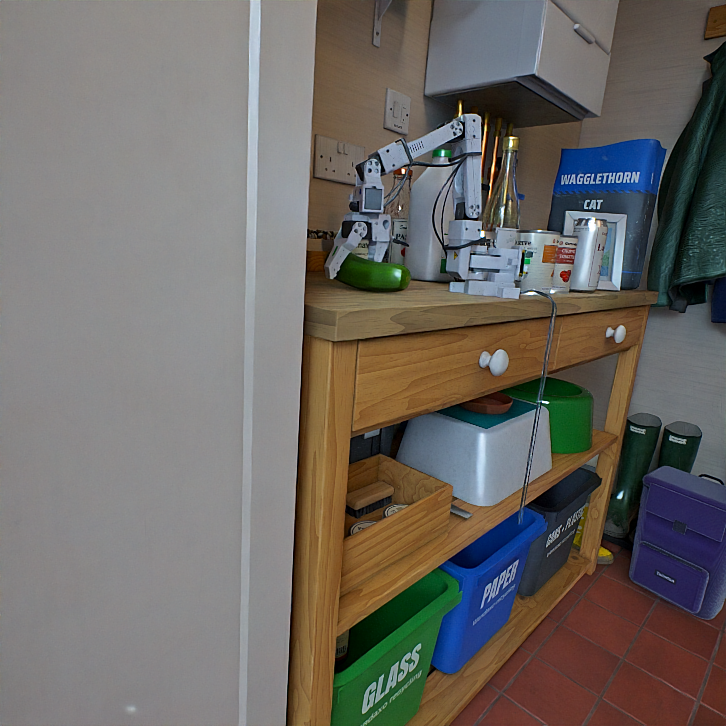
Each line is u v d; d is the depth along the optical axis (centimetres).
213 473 44.7
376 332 53.8
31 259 31.3
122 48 32.4
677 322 180.0
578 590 144.3
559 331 93.0
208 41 36.3
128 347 36.9
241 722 54.2
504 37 109.4
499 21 109.8
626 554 164.0
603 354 114.6
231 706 52.8
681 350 180.2
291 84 41.3
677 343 180.8
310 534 57.3
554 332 91.4
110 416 37.0
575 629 128.9
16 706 36.6
